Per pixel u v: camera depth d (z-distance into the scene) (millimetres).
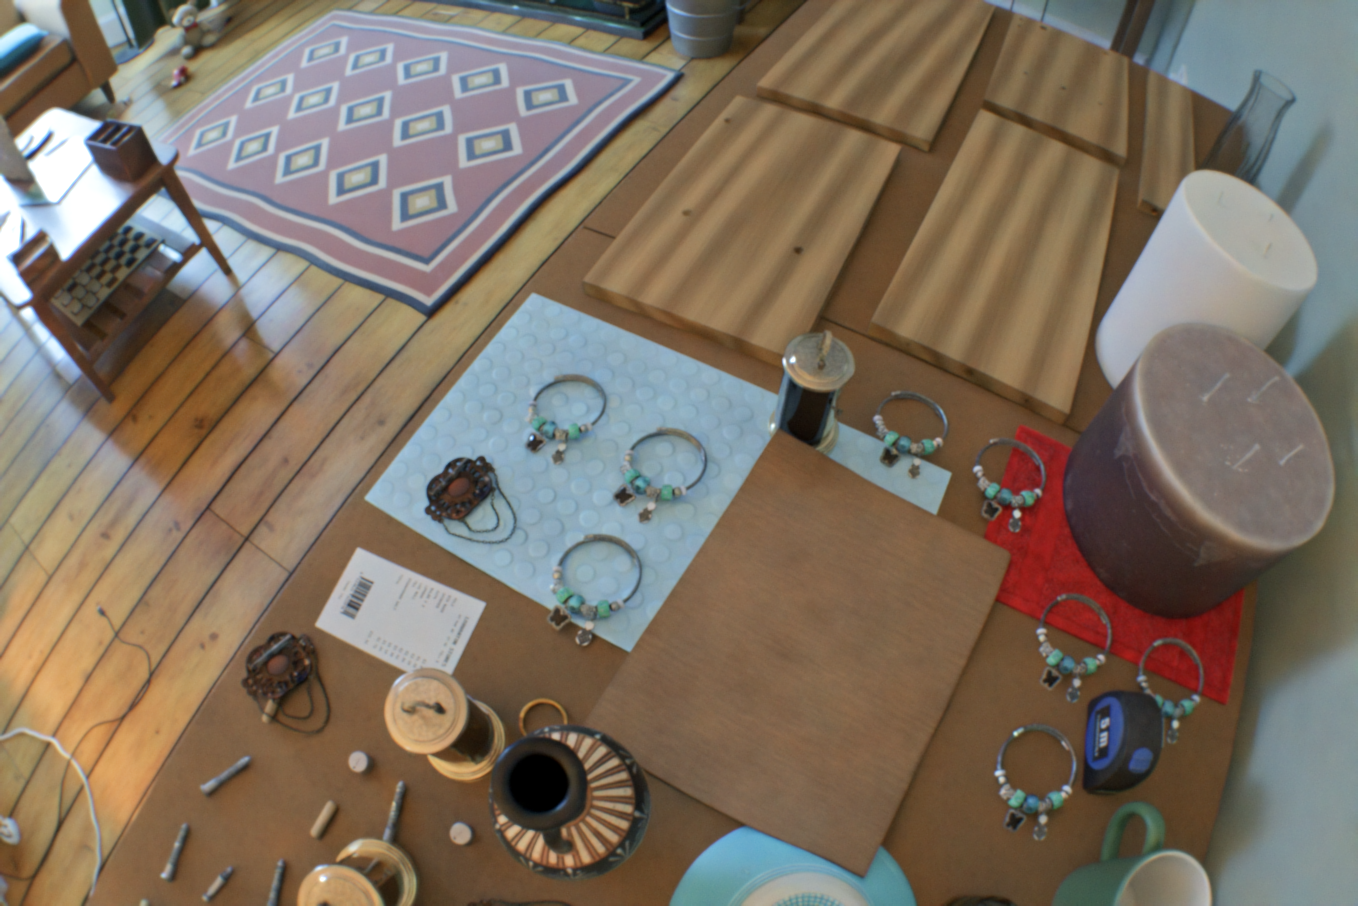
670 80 2177
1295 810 373
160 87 2412
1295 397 471
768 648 519
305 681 504
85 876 962
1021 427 621
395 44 2381
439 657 518
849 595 540
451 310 1674
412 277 1722
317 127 2103
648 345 665
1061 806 456
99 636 1230
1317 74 698
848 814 450
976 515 581
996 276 699
